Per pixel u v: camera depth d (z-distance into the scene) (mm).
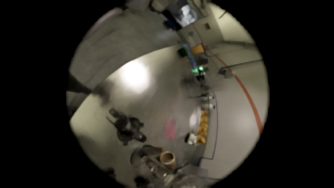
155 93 146
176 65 252
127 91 96
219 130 407
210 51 2276
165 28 2097
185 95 273
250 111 261
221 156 227
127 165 56
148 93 131
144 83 126
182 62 317
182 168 166
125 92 93
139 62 120
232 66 787
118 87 84
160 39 1601
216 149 300
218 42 2651
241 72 564
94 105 51
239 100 420
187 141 228
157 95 149
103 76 533
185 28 2936
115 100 78
